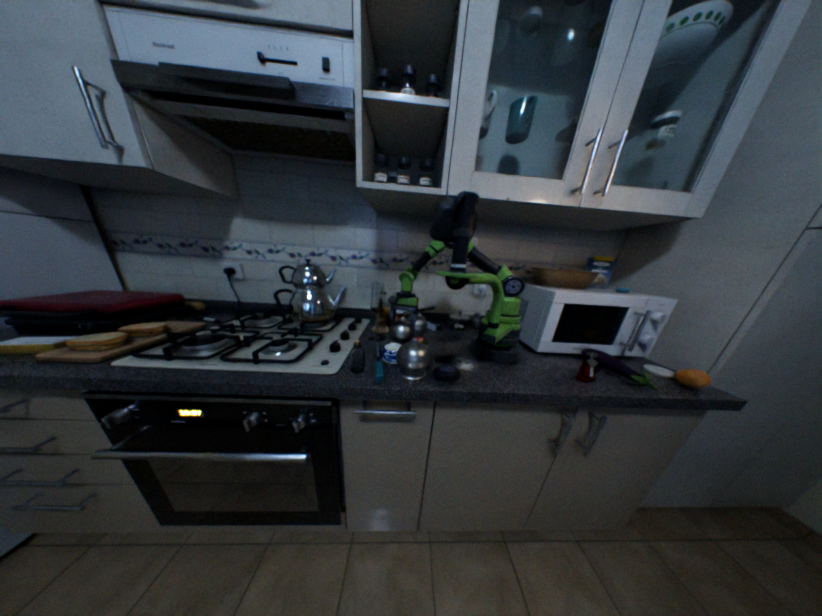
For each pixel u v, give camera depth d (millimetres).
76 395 518
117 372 484
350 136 632
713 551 869
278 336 735
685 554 853
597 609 698
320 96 515
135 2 459
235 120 594
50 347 539
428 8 512
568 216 750
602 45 510
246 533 822
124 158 552
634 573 788
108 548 756
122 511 680
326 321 925
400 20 542
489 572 764
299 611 652
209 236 918
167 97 562
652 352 843
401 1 502
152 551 756
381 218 918
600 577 772
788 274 556
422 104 545
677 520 971
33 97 504
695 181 625
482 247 976
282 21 476
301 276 754
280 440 540
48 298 658
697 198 636
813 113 532
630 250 952
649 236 880
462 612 672
